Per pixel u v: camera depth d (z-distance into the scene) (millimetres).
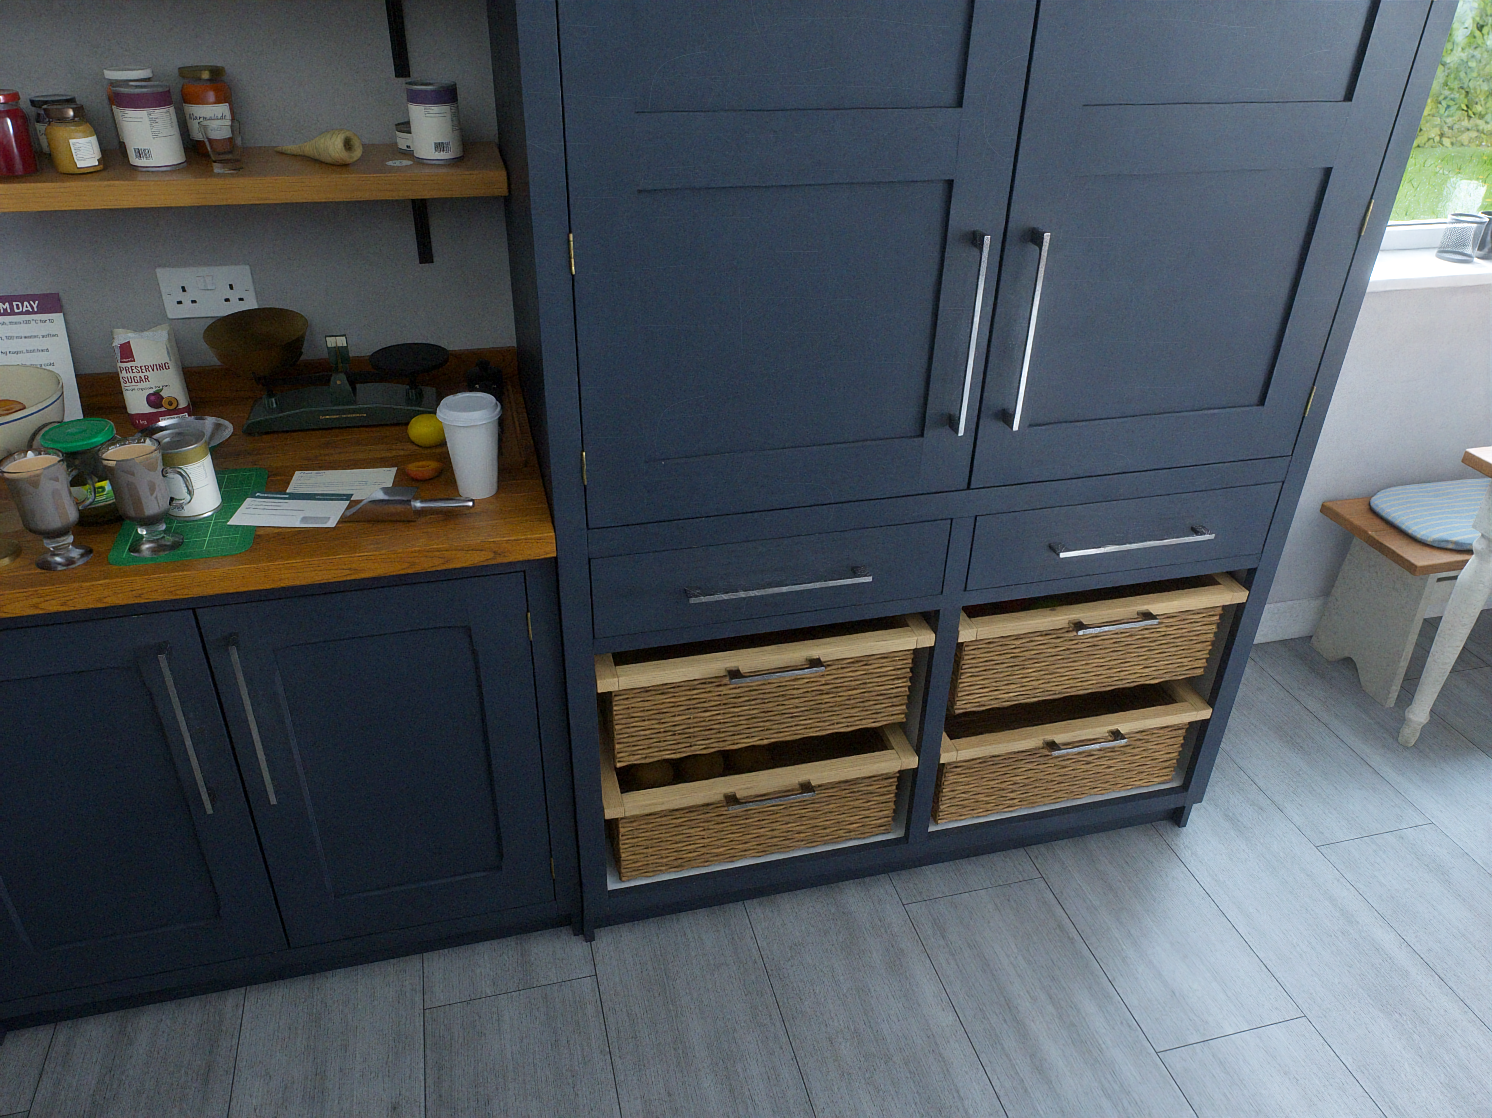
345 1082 1814
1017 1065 1872
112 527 1544
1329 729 2673
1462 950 2107
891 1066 1864
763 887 2160
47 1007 1809
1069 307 1627
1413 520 2603
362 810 1783
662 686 1806
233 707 1615
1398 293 2516
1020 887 2214
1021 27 1391
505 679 1715
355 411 1823
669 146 1353
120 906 1755
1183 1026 1946
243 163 1650
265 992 1957
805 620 1785
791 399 1584
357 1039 1882
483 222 1916
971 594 1850
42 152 1680
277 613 1557
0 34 1607
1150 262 1624
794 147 1393
